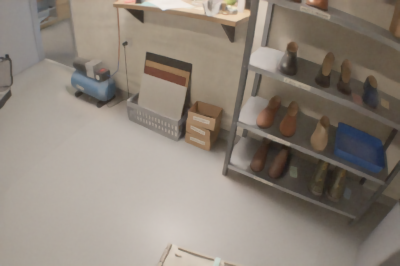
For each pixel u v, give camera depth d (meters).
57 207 1.341
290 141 1.277
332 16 0.822
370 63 1.099
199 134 1.791
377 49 1.034
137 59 1.960
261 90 1.572
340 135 1.340
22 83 2.489
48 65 2.863
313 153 1.227
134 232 1.296
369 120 1.270
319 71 1.124
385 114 0.935
